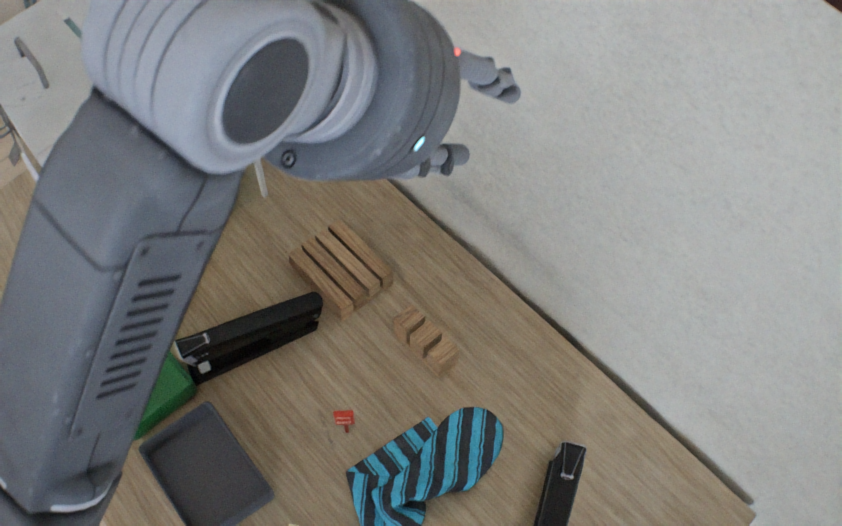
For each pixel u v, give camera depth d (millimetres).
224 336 813
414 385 853
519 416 833
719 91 515
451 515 765
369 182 1024
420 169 441
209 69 208
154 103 220
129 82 223
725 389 716
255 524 751
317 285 892
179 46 210
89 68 236
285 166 335
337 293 886
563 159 721
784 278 566
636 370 835
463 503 773
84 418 267
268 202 1000
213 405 829
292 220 984
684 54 522
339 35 276
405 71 306
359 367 864
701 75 521
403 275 938
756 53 466
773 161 510
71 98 715
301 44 235
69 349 243
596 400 845
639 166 639
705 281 653
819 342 568
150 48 214
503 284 935
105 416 281
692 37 505
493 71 410
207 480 774
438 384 854
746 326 639
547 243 833
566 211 769
